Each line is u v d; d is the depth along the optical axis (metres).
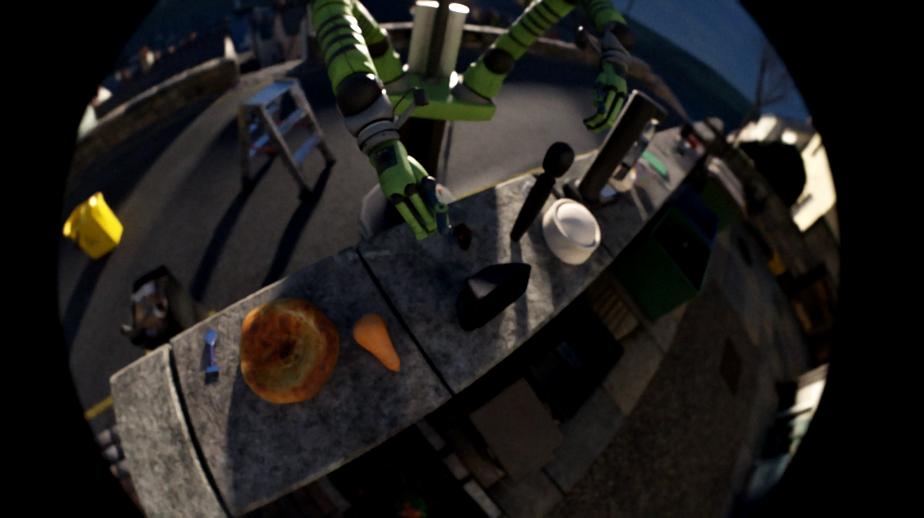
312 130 1.829
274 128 1.409
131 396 0.314
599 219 0.889
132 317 0.743
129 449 0.249
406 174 0.350
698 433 1.398
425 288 0.628
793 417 1.244
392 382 0.507
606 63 0.406
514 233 0.724
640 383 1.583
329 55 0.350
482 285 0.497
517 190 0.872
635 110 0.597
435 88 0.978
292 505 0.902
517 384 1.088
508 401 1.043
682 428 1.419
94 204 0.971
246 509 0.301
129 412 0.293
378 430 0.452
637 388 1.560
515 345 0.596
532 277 0.697
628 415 1.452
